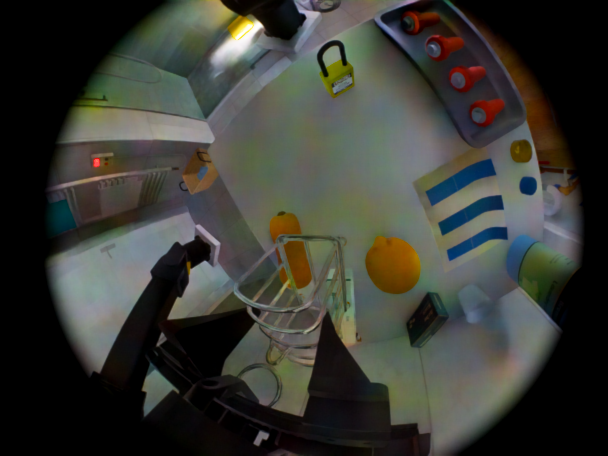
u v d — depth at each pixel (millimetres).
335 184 224
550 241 163
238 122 229
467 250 189
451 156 161
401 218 212
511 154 119
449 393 138
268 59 816
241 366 477
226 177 274
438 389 158
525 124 92
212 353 78
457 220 182
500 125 109
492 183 146
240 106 1013
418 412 140
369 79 157
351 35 133
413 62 121
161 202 1304
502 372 98
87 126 250
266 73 867
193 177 1279
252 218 287
